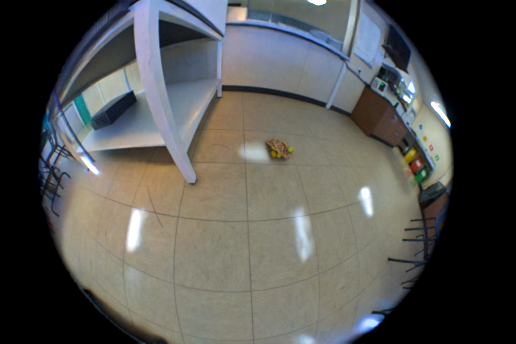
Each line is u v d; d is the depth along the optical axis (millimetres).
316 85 1208
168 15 74
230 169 595
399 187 623
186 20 139
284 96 1396
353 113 1415
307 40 722
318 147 787
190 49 816
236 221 442
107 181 425
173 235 367
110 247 216
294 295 243
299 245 387
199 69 1050
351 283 213
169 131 274
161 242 336
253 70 1121
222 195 506
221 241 386
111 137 363
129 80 848
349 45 560
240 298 243
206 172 571
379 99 787
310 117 1101
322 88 1228
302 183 580
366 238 361
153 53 115
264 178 581
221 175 569
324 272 295
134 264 228
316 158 710
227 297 241
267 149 709
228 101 1109
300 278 293
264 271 321
